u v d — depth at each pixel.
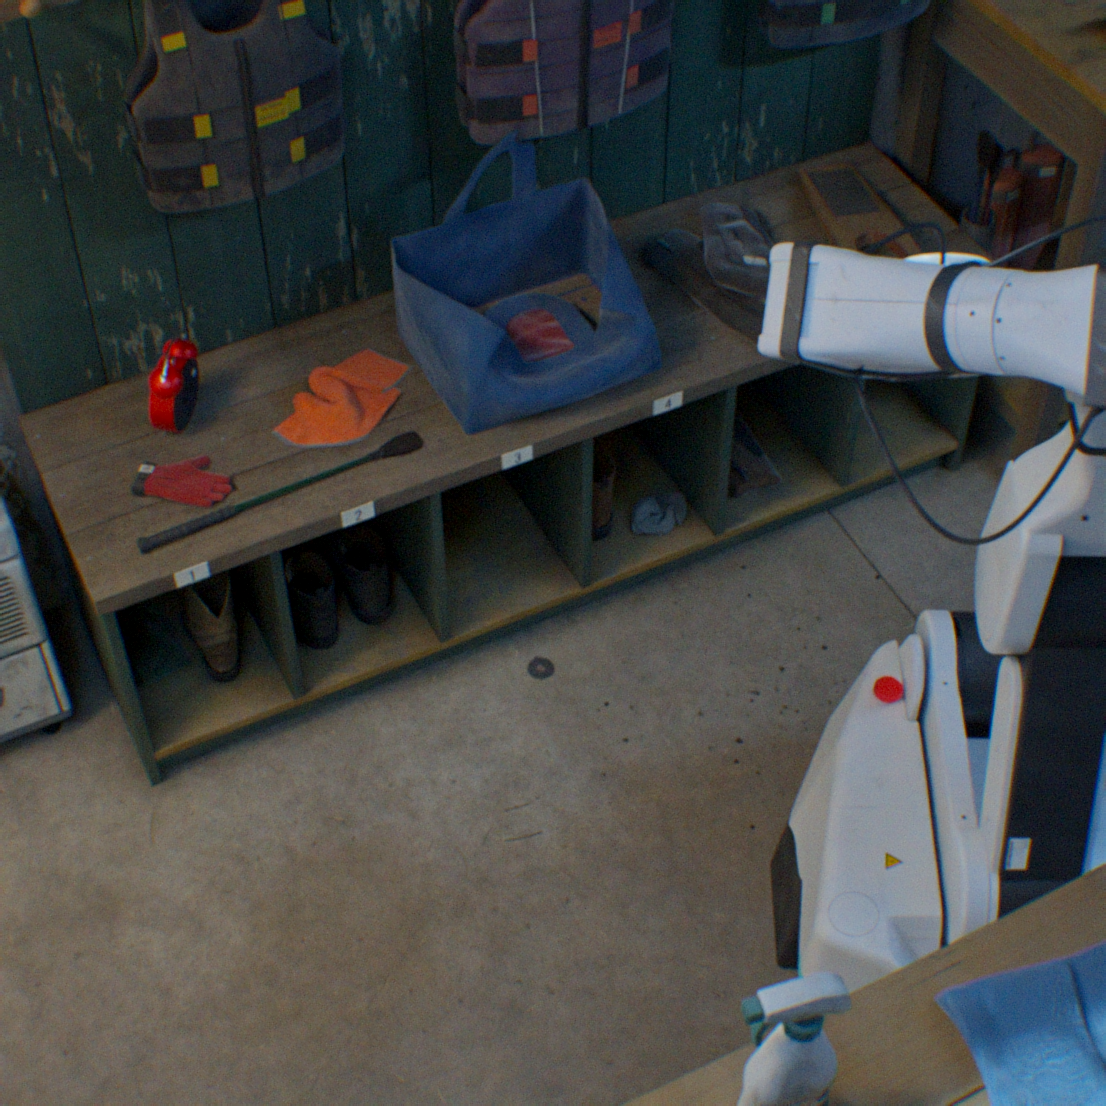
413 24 2.606
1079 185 2.806
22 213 2.513
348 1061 2.546
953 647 2.446
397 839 2.800
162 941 2.677
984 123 3.351
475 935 2.685
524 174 2.777
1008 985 1.717
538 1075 2.531
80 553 2.566
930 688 2.447
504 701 2.979
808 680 3.003
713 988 2.622
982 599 2.132
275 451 2.701
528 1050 2.557
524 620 3.065
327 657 2.942
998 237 3.226
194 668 2.928
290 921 2.702
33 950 2.663
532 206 2.828
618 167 2.984
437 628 2.947
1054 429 3.188
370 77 2.635
